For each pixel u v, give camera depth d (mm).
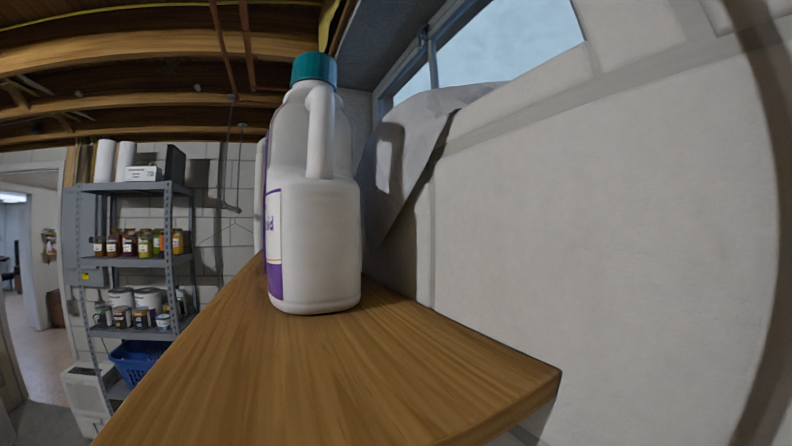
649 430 54
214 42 635
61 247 980
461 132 183
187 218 1420
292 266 190
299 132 246
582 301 97
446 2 471
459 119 184
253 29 687
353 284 214
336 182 206
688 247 55
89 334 816
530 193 128
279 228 194
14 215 2483
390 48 671
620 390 71
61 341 1610
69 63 416
